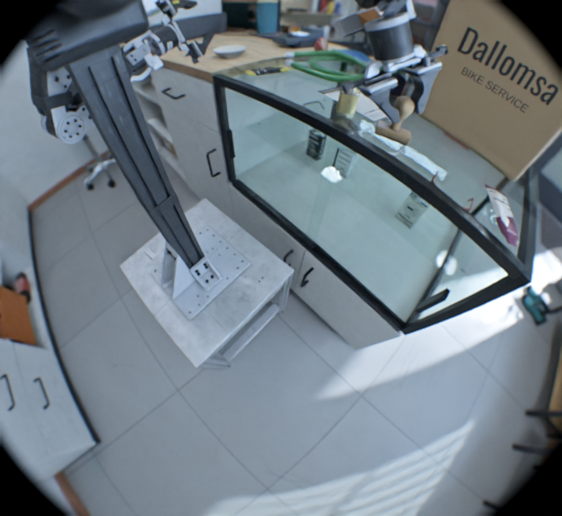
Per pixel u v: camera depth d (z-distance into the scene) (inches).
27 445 14.12
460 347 40.19
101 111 8.04
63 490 20.04
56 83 8.24
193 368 37.37
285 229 28.45
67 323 38.55
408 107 10.65
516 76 8.29
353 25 8.43
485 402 33.71
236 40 27.37
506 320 43.05
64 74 8.35
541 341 39.63
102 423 29.97
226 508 25.11
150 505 23.62
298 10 63.49
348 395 36.15
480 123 12.30
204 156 33.26
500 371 36.82
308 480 28.40
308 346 40.55
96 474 24.69
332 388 36.80
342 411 34.71
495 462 26.63
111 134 9.23
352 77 16.36
